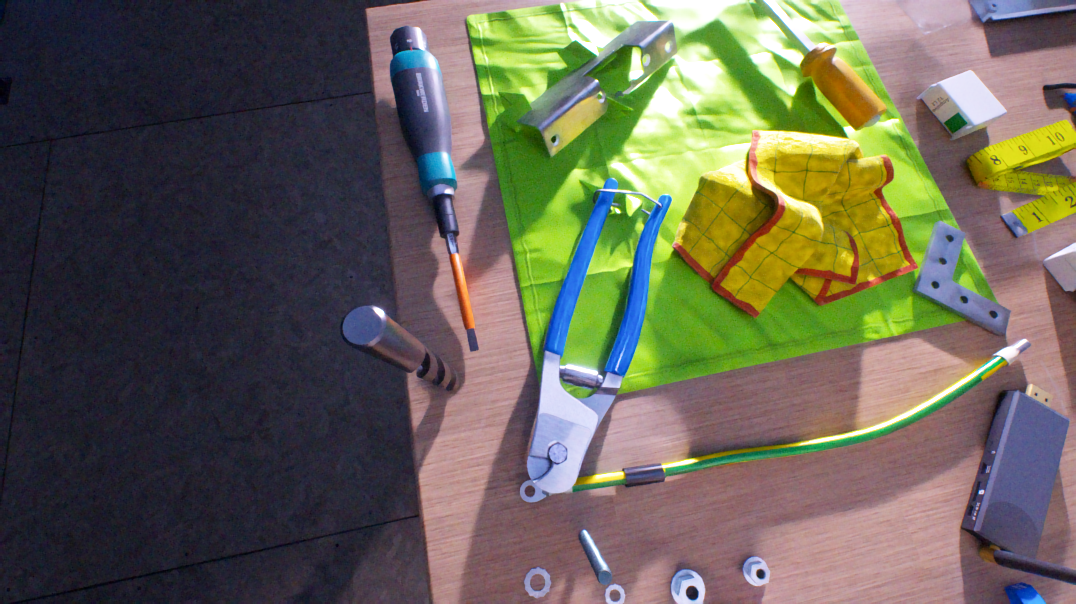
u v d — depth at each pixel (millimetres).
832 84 320
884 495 256
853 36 359
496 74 337
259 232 1206
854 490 256
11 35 1384
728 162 319
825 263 277
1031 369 281
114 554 968
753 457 254
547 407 247
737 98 337
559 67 340
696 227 290
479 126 323
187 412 1062
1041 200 311
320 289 1163
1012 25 369
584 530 245
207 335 1119
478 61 340
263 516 1000
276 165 1269
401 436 1060
